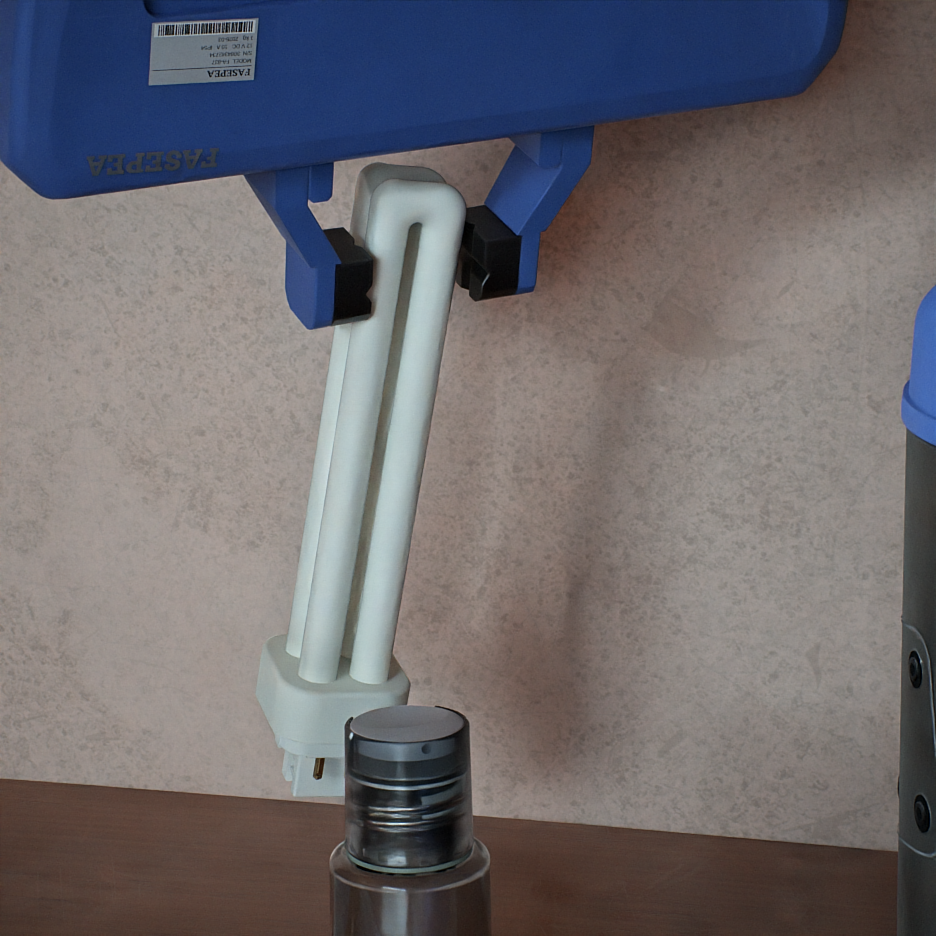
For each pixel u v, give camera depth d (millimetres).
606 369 742
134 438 785
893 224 712
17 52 532
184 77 548
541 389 748
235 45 549
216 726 799
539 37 581
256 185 591
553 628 764
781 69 615
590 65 591
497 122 588
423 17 566
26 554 802
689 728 759
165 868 745
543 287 742
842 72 707
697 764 761
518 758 775
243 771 800
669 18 594
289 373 767
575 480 752
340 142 572
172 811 789
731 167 720
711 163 722
